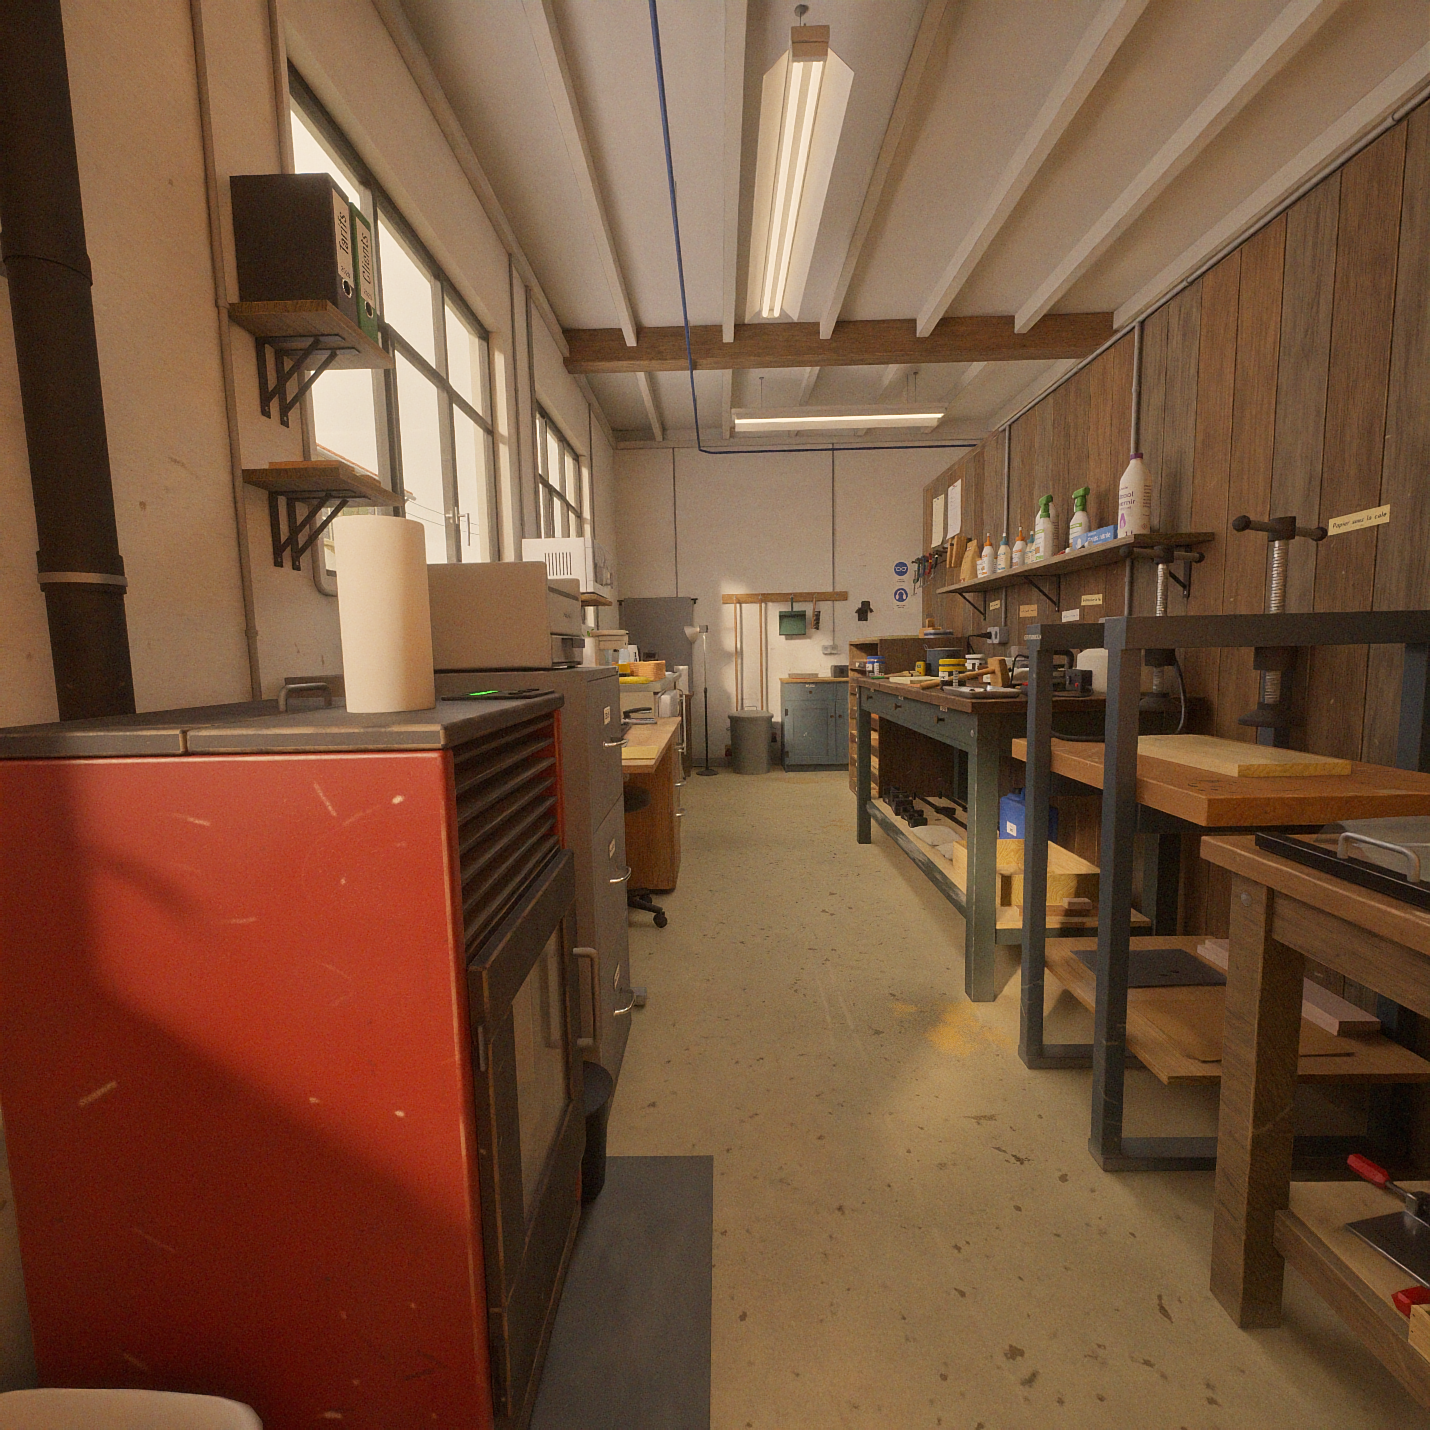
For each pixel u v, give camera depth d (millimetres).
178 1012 703
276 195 1302
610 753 1693
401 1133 712
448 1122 710
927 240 3311
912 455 6028
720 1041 1864
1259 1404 951
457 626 1441
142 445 1097
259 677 1334
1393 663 1393
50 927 696
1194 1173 1365
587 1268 1180
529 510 3345
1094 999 1517
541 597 1432
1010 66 2325
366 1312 734
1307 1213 1024
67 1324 741
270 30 1426
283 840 682
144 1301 737
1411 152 1336
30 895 693
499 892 882
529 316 3350
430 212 2240
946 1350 1033
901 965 2284
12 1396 701
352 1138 714
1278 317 1659
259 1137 715
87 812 683
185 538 1182
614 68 2297
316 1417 748
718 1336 1062
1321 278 1539
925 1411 951
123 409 1063
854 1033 1888
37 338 844
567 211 3034
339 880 686
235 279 1319
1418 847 990
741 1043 1852
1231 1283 1067
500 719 827
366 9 1847
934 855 2684
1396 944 806
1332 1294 937
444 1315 732
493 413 3011
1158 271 3636
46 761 680
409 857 682
